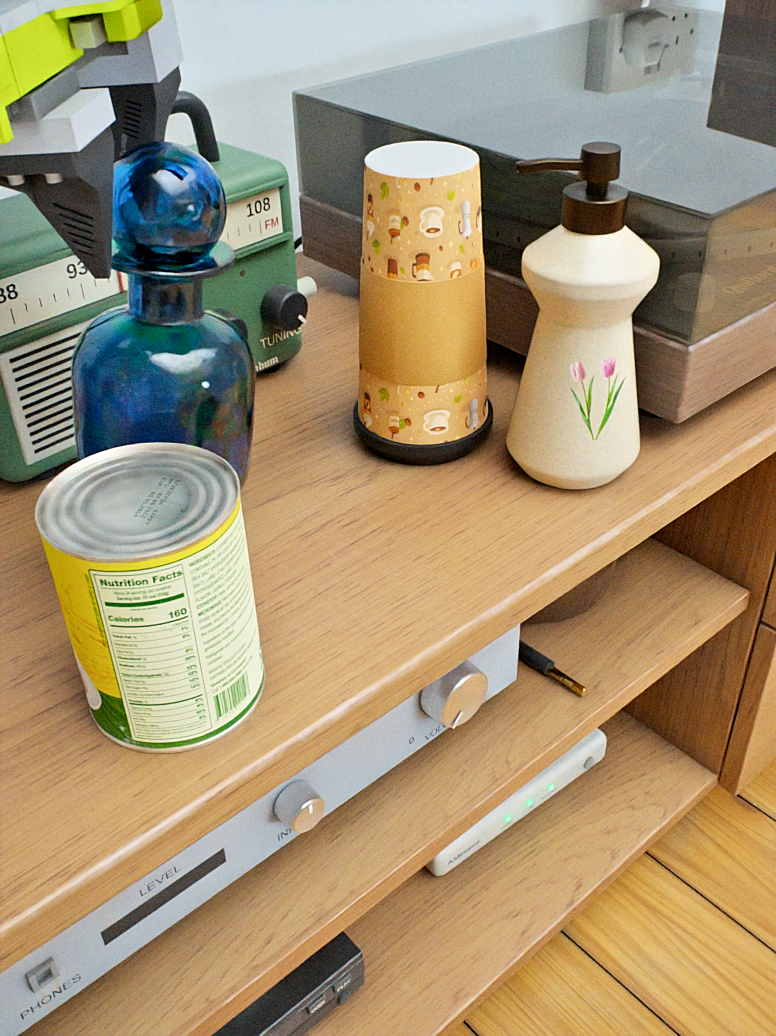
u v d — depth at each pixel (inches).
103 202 15.09
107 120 14.50
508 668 27.01
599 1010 35.39
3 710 17.30
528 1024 35.06
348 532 21.06
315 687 17.56
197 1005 21.03
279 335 25.85
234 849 22.29
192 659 15.48
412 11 35.05
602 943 37.38
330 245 29.48
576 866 32.83
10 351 20.64
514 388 25.69
